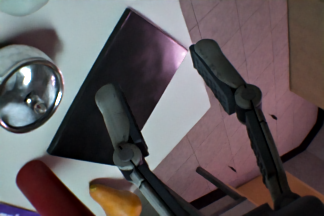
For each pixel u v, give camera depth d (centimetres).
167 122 74.4
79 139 57.2
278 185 14.6
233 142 302.6
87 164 63.0
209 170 294.8
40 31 44.6
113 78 56.3
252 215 13.2
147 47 58.5
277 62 293.2
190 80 73.2
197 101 78.7
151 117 69.8
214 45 18.5
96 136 59.7
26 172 51.6
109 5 50.5
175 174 257.0
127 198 68.5
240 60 247.2
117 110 17.5
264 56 270.9
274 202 13.8
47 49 46.7
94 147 60.6
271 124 349.5
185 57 68.5
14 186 53.0
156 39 59.0
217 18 206.3
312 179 394.8
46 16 44.2
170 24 61.3
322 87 299.3
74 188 63.4
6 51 38.7
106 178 68.7
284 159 419.4
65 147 55.8
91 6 48.4
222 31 215.9
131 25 53.8
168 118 73.9
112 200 66.2
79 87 53.7
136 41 56.1
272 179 14.7
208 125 257.3
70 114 53.6
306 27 261.4
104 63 53.6
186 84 72.9
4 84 36.9
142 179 15.5
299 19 260.7
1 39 41.1
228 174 329.3
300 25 264.8
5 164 50.0
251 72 267.2
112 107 17.7
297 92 333.5
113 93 18.1
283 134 393.3
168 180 254.0
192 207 230.1
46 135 53.3
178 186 269.3
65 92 52.3
